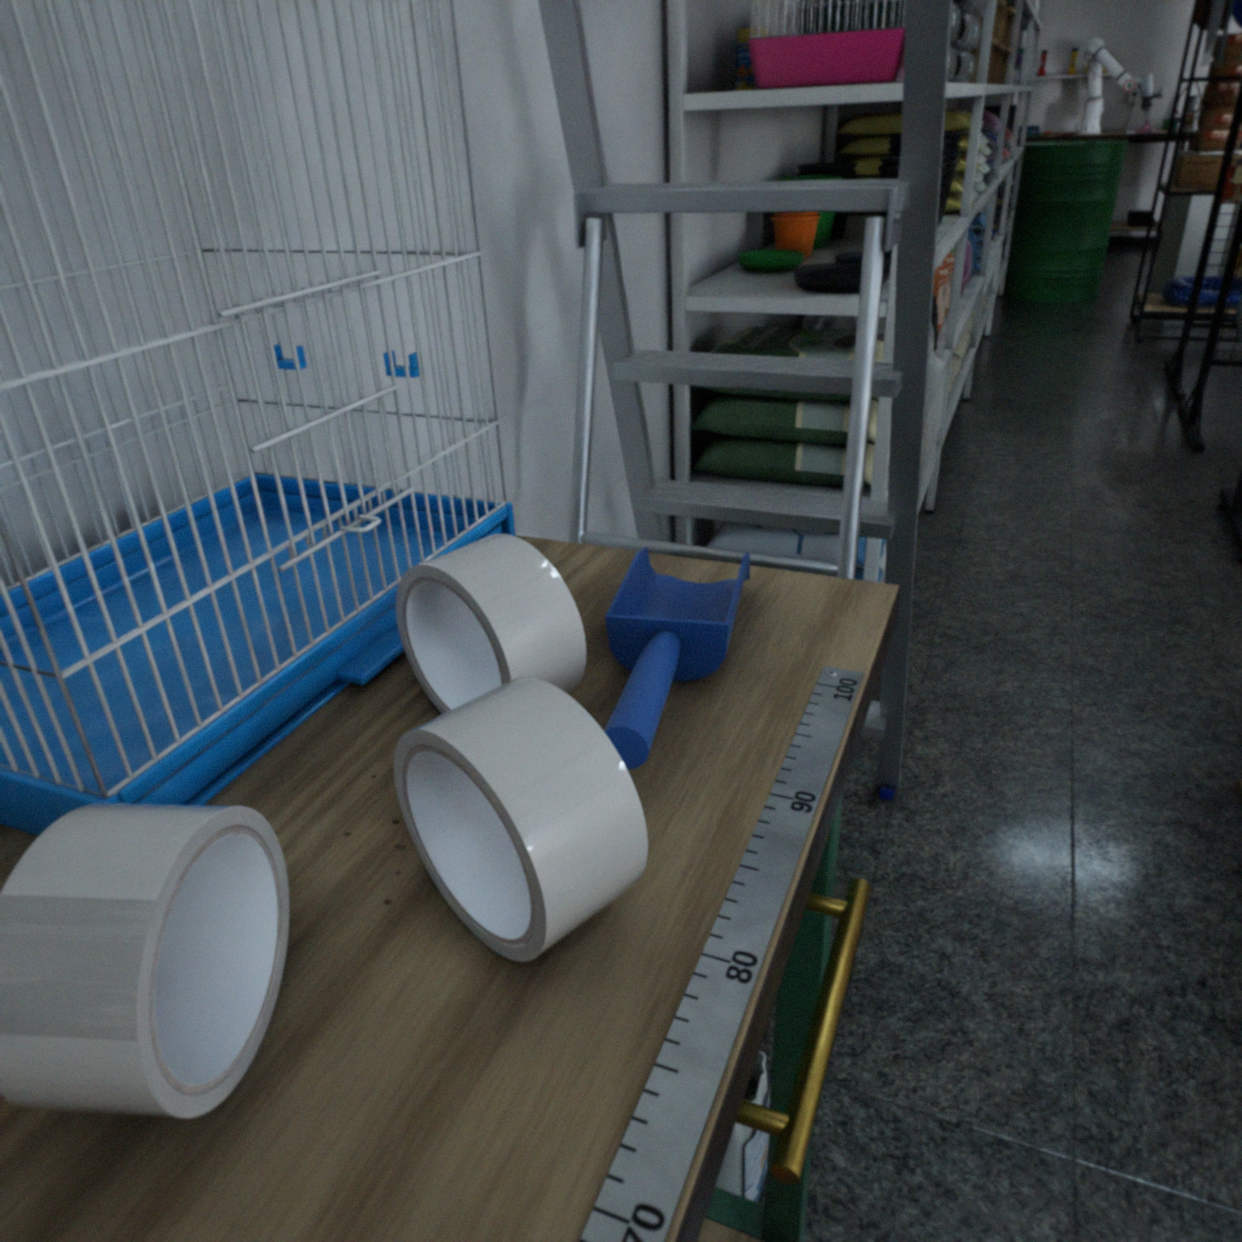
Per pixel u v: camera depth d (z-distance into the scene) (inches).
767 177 87.14
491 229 45.15
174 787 16.98
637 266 62.15
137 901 10.55
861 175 108.36
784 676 20.71
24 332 24.93
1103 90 294.24
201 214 29.58
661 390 69.72
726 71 72.54
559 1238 10.57
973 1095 49.78
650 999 13.36
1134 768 73.02
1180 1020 53.23
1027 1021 53.59
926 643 90.99
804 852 15.84
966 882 63.23
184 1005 13.10
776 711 19.53
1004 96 140.24
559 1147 11.50
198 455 16.47
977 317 155.28
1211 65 211.10
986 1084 50.30
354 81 35.02
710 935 14.27
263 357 32.87
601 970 13.84
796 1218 35.01
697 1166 11.23
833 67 57.34
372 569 25.97
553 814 12.42
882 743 67.54
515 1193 11.03
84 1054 10.29
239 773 18.35
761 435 71.98
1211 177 181.82
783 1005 30.04
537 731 12.99
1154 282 237.03
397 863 16.02
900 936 59.41
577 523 47.28
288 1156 11.55
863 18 67.17
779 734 18.82
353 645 21.21
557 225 51.17
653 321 66.21
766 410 70.95
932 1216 44.50
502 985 13.68
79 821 11.61
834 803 17.88
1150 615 93.93
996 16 112.43
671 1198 10.86
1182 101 288.10
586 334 44.61
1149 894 61.60
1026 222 231.11
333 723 19.84
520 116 46.06
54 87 24.71
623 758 16.63
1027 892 62.21
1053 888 62.42
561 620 17.96
